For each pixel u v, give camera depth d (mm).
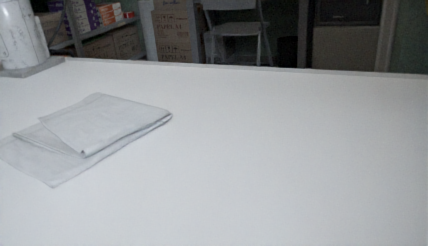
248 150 389
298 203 303
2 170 395
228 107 499
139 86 612
